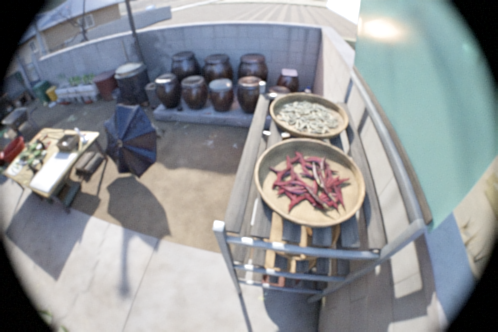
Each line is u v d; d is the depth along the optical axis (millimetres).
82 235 1679
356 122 1205
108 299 1287
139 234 1738
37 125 3349
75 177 2238
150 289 1394
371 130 972
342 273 798
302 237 929
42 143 1970
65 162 1829
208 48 3156
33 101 4527
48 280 1283
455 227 457
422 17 362
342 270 807
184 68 2946
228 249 697
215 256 1616
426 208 392
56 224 1732
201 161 2406
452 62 292
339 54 1637
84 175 2263
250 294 1397
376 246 570
